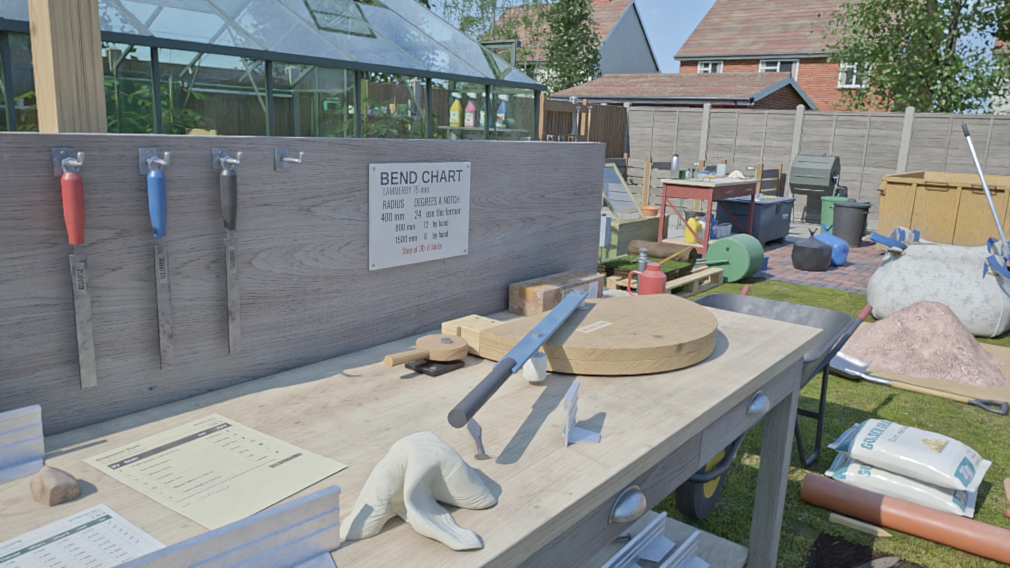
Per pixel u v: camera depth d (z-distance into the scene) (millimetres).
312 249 1380
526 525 878
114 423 1114
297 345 1389
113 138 1064
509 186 1830
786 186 12063
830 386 3980
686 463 1320
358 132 4418
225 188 1184
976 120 10298
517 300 1861
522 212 1892
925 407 3721
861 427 2919
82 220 1016
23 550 781
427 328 1673
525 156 1863
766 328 1834
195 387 1234
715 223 8017
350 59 4363
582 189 2104
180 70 6881
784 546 2394
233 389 1274
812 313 3073
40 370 1036
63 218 1028
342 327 1471
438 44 5541
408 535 846
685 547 1877
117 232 1090
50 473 880
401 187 1530
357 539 831
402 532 852
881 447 2732
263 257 1298
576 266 2147
